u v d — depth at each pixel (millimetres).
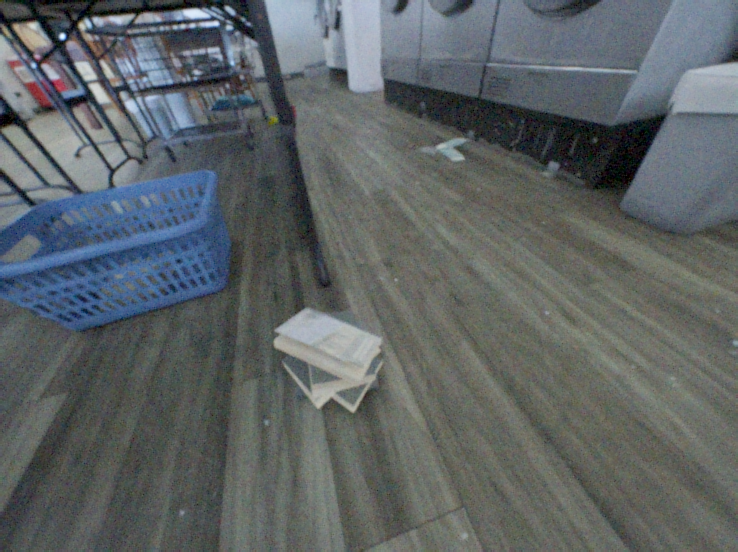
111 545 385
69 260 543
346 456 443
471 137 1611
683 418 441
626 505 370
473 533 362
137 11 1833
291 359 496
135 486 437
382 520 380
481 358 552
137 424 512
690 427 431
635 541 344
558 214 931
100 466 463
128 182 1592
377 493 403
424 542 360
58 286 593
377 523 378
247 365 588
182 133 1853
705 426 431
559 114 1041
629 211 881
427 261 802
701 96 654
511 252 799
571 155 1073
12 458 485
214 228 742
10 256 1045
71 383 592
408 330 620
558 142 1111
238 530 385
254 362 592
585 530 355
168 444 480
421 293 705
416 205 1069
